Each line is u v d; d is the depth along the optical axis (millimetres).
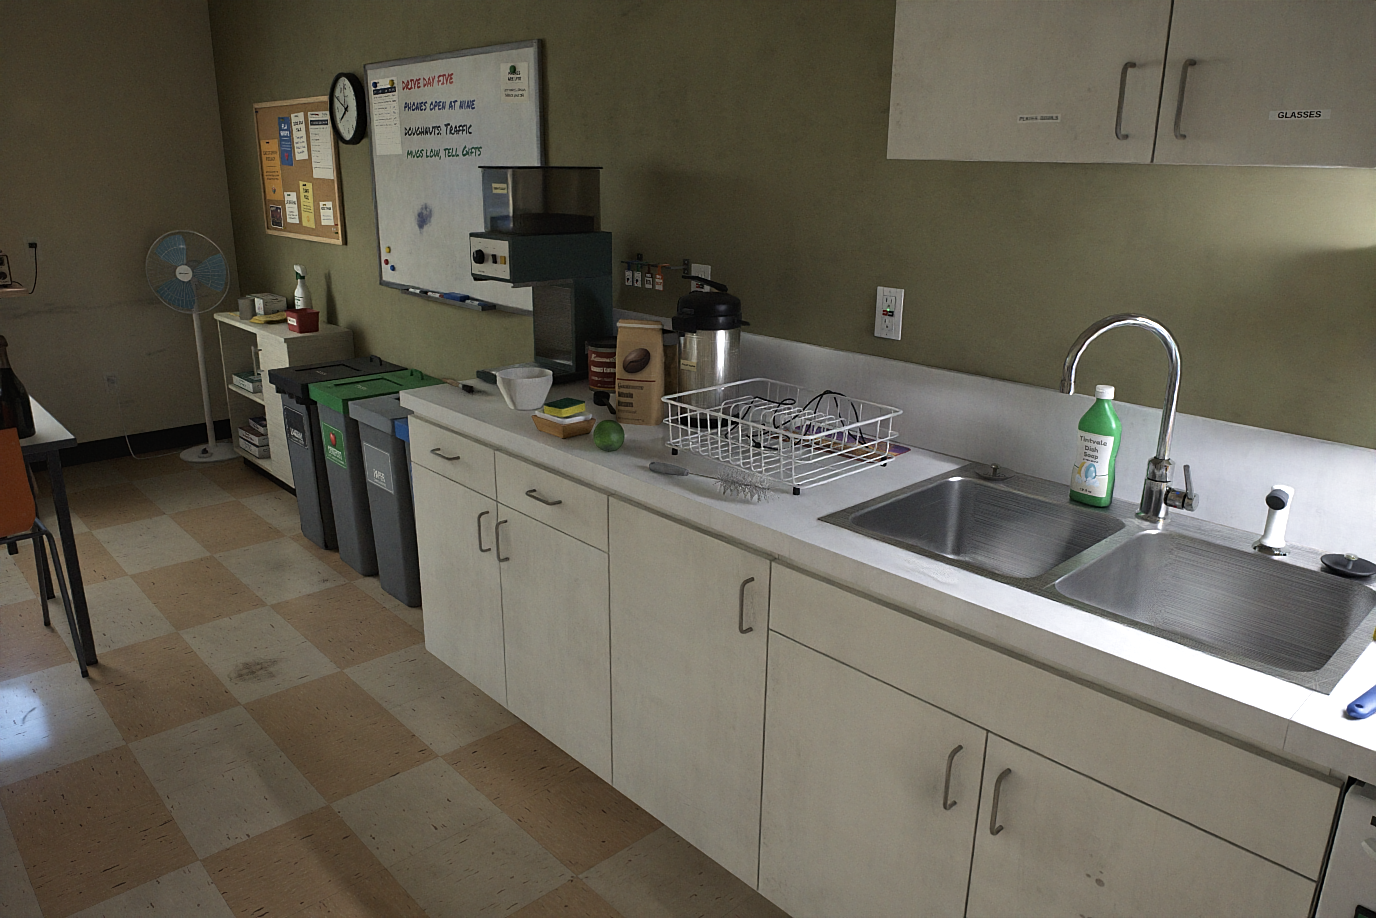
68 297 4757
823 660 1687
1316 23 1244
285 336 4143
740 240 2489
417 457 2694
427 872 2143
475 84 3220
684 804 2073
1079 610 1393
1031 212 1902
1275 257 1602
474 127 3273
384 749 2591
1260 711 1141
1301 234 1567
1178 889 1279
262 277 5020
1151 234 1742
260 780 2450
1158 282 1749
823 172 2255
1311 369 1594
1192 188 1676
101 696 2816
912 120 1712
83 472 4818
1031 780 1419
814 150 2262
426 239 3655
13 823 2266
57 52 4501
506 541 2418
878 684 1604
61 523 2847
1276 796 1163
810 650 1705
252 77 4633
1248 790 1187
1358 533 1570
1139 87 1422
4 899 2029
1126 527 1708
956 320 2072
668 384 2547
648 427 2323
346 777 2470
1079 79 1484
